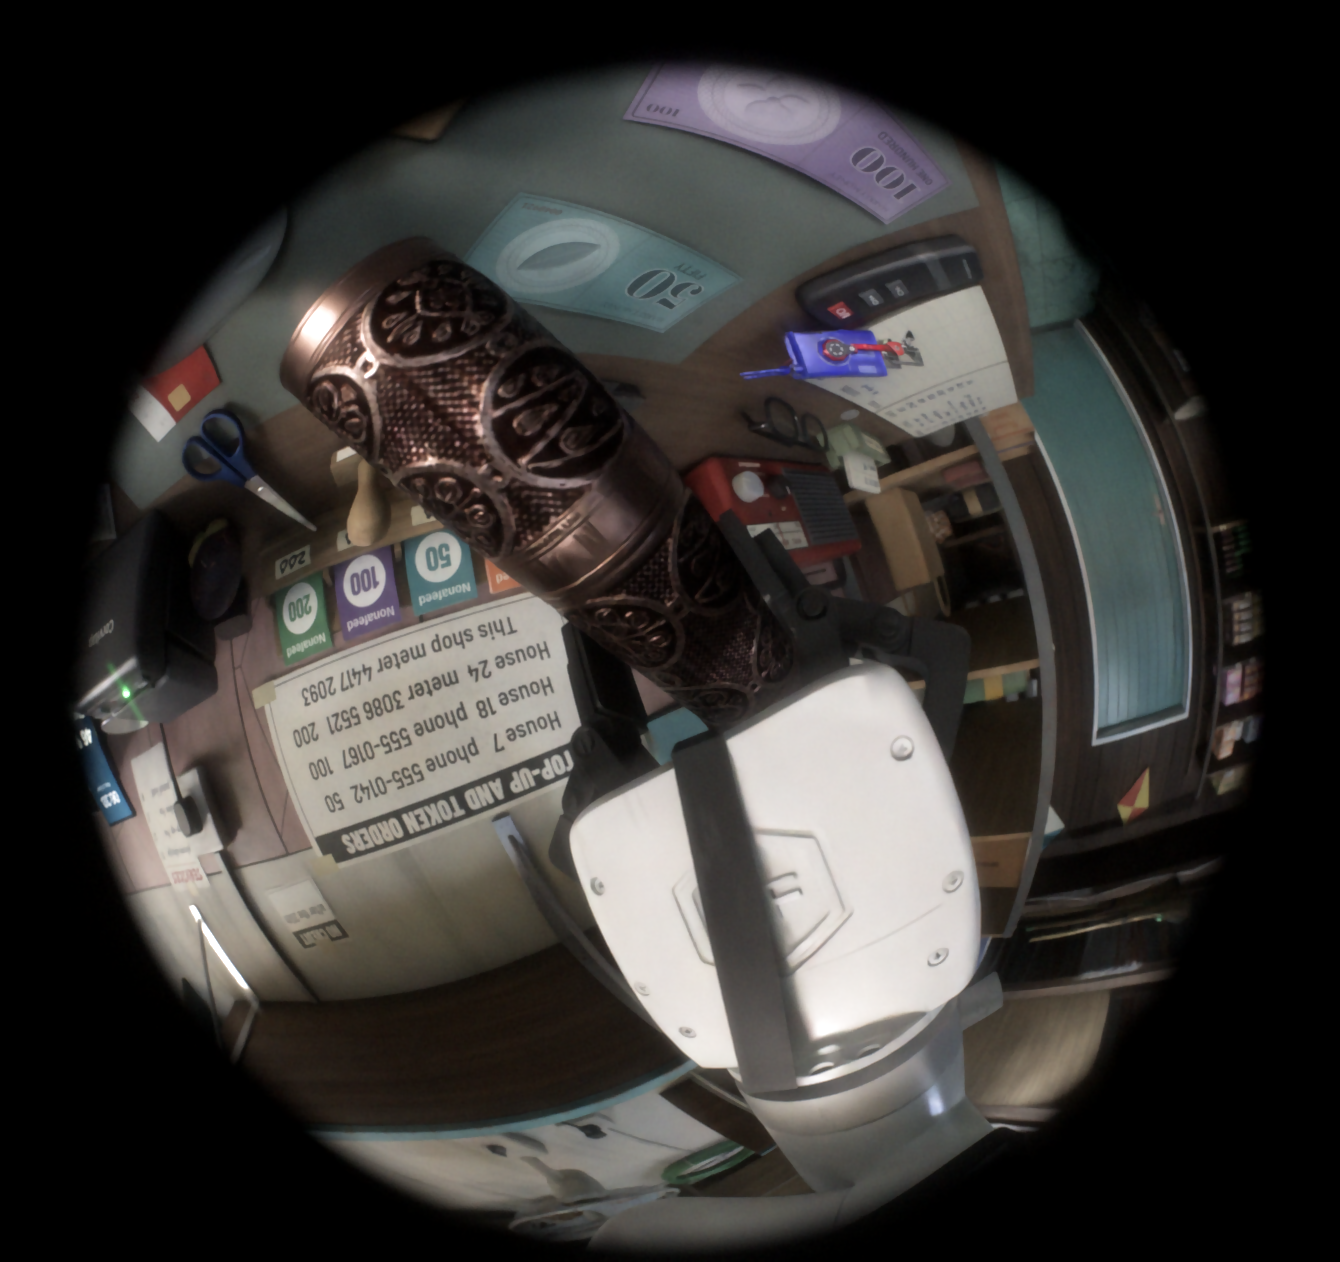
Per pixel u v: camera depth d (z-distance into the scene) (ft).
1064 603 3.401
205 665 0.311
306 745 0.750
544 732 1.216
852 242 0.259
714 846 0.273
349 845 0.770
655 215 0.228
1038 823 1.339
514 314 0.195
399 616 0.832
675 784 0.315
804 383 0.884
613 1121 0.754
